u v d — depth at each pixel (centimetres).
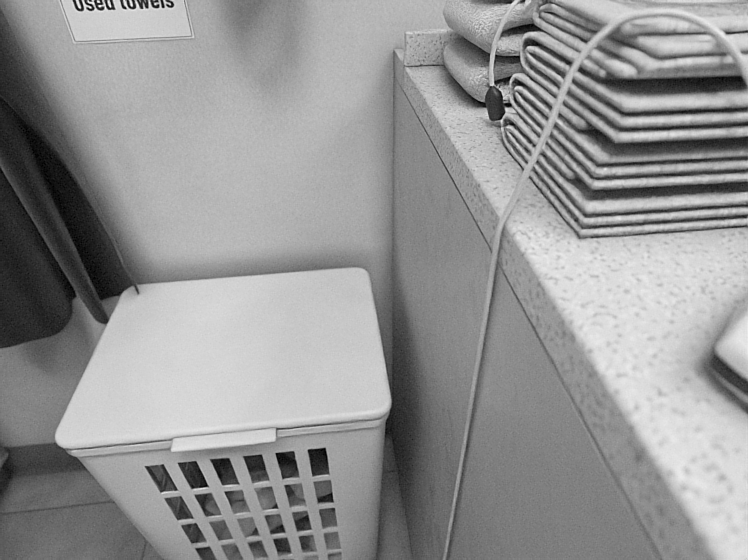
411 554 101.6
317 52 69.0
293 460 96.3
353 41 68.7
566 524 25.1
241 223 84.0
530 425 29.0
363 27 67.7
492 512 38.6
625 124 24.1
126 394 65.5
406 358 83.7
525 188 34.0
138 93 69.4
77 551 102.8
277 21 66.0
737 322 19.5
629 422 18.8
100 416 62.6
